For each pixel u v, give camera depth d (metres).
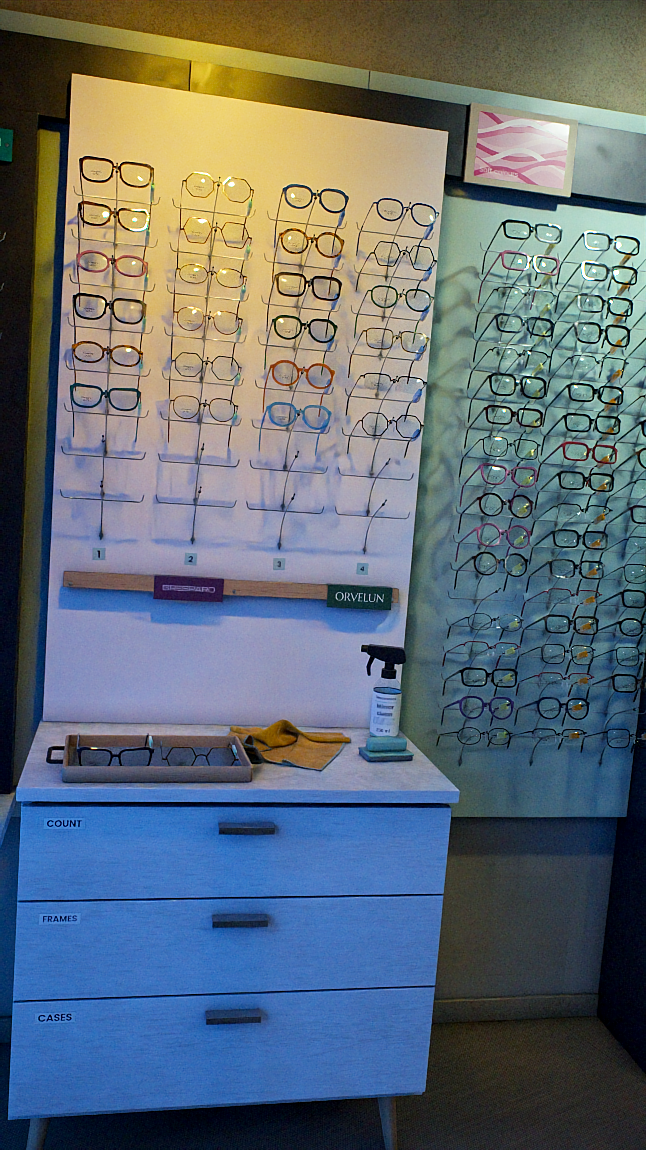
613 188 2.136
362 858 1.756
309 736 1.989
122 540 1.993
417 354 2.001
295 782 1.740
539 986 2.433
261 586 2.038
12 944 2.153
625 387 2.232
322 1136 1.941
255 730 2.050
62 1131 1.898
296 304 2.005
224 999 1.737
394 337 2.054
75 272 1.911
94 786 1.638
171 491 2.001
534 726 2.292
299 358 2.020
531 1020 2.423
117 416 1.961
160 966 1.705
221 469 2.016
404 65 2.086
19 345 1.907
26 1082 1.682
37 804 1.637
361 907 1.768
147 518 1.998
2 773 2.003
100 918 1.673
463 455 2.174
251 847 1.711
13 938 2.151
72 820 1.641
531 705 2.284
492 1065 2.222
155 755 1.812
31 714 2.054
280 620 2.081
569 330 2.070
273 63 1.989
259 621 2.072
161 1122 1.946
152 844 1.675
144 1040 1.716
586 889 2.426
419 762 1.922
